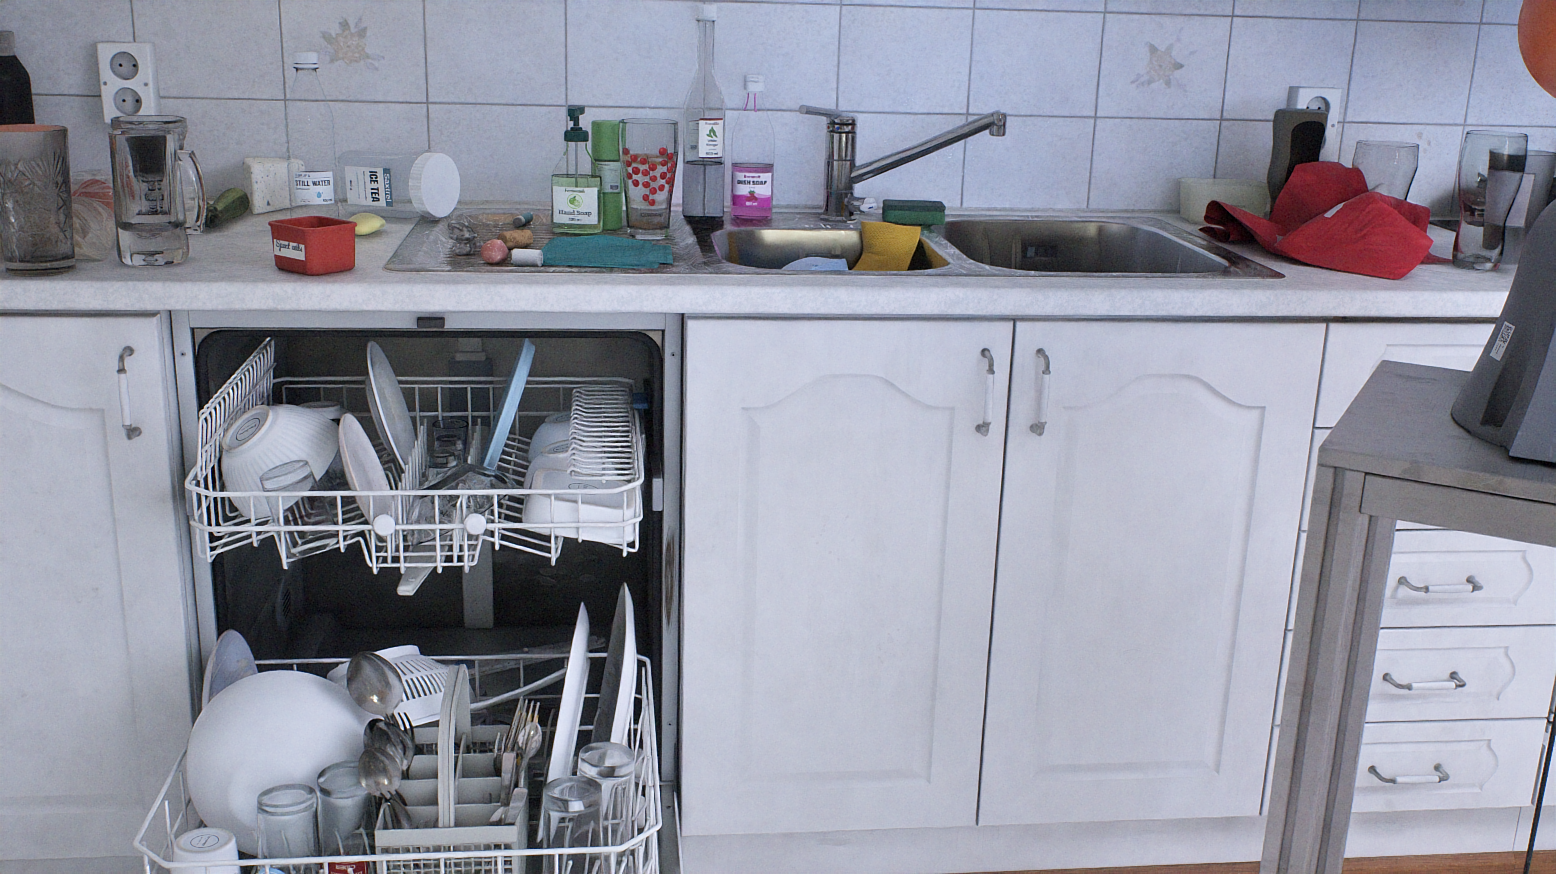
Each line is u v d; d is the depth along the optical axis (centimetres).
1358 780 209.3
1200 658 200.8
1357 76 241.7
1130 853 216.8
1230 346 188.4
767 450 185.4
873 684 196.4
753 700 195.1
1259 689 203.2
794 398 184.3
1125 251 231.1
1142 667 200.2
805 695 195.7
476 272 178.6
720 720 195.4
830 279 182.1
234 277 172.5
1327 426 193.2
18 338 171.3
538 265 186.4
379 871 152.2
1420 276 196.3
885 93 233.9
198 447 165.0
